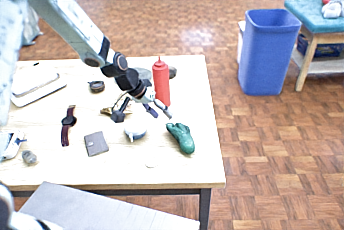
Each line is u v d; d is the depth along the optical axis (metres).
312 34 1.887
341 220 1.331
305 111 2.041
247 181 1.545
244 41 2.174
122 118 0.572
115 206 0.564
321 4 2.179
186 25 3.679
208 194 0.734
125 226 0.527
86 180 0.667
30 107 0.936
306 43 2.246
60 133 0.816
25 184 0.666
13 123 0.867
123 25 3.795
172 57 1.204
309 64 2.078
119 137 0.789
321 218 1.344
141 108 0.901
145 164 0.700
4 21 0.258
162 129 0.809
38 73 0.991
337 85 2.309
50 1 0.333
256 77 2.118
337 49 2.265
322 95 2.200
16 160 0.733
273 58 2.000
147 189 0.733
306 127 1.895
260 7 4.181
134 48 3.134
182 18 3.925
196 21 3.792
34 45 3.347
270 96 2.222
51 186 0.613
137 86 0.573
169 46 3.135
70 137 0.799
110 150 0.747
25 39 3.263
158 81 0.821
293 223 1.330
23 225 0.278
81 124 0.847
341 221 1.327
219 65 2.700
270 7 4.158
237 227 1.326
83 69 1.149
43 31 3.745
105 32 3.603
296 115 2.007
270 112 2.050
